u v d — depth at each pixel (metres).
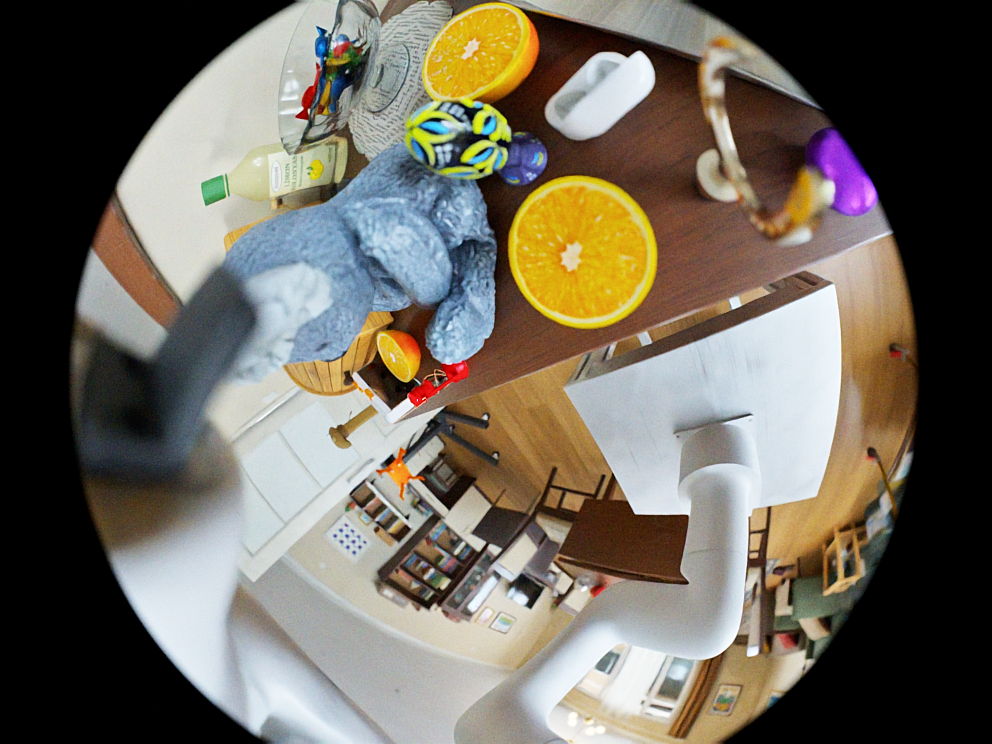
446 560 2.727
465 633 2.556
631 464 0.360
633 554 0.679
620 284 0.092
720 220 0.065
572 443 1.513
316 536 1.970
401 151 0.091
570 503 2.000
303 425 1.034
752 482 0.151
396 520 2.535
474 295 0.171
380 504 2.629
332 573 1.900
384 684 0.826
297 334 0.089
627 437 0.336
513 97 0.077
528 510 2.063
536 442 1.756
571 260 0.100
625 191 0.089
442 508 2.666
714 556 0.118
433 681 1.267
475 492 3.195
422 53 0.059
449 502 2.913
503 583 3.325
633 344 0.909
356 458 1.182
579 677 0.098
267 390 0.737
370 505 2.381
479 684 1.612
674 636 0.083
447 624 2.475
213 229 0.135
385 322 0.292
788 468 0.150
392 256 0.108
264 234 0.062
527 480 2.224
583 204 0.080
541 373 1.340
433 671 1.500
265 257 0.063
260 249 0.061
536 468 1.983
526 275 0.119
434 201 0.116
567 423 1.437
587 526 0.960
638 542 0.712
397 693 0.782
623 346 0.945
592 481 1.611
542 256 0.107
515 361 0.217
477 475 3.011
